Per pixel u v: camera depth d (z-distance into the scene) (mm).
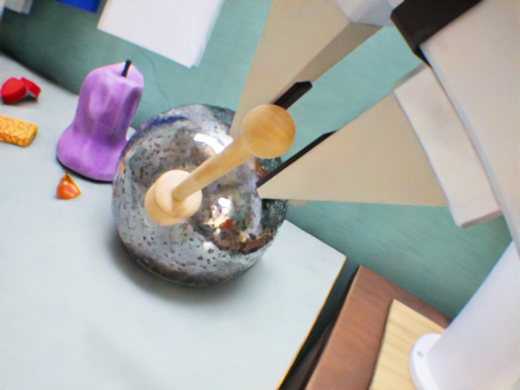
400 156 71
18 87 445
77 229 313
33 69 614
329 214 480
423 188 69
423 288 455
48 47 596
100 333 234
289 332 316
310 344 542
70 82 592
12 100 448
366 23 70
